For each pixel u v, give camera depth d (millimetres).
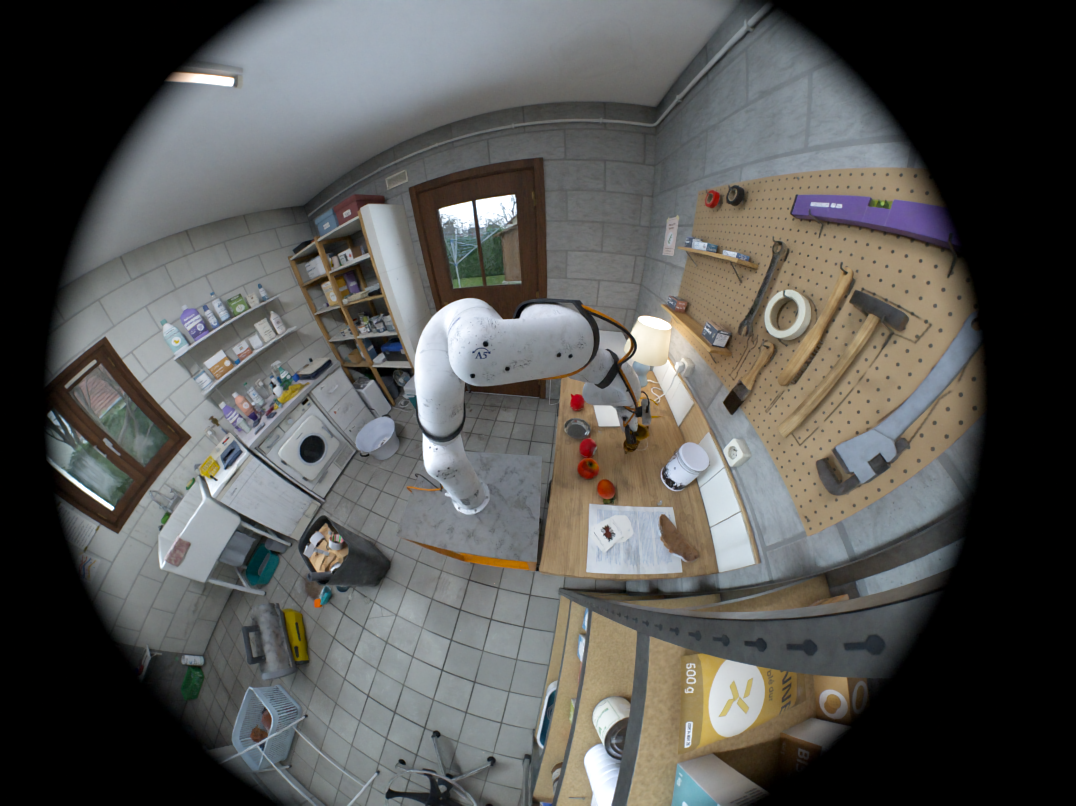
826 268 130
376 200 1044
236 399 892
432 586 1001
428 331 291
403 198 1128
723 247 423
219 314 686
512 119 700
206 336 594
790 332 229
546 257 1323
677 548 430
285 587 781
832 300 125
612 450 736
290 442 1126
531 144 808
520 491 635
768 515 275
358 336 1716
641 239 1082
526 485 650
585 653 304
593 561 464
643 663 129
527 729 359
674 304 710
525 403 2242
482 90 472
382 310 1895
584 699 207
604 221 1072
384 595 921
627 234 1088
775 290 272
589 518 560
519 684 565
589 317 253
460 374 227
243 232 693
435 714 402
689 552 411
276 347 1289
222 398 835
